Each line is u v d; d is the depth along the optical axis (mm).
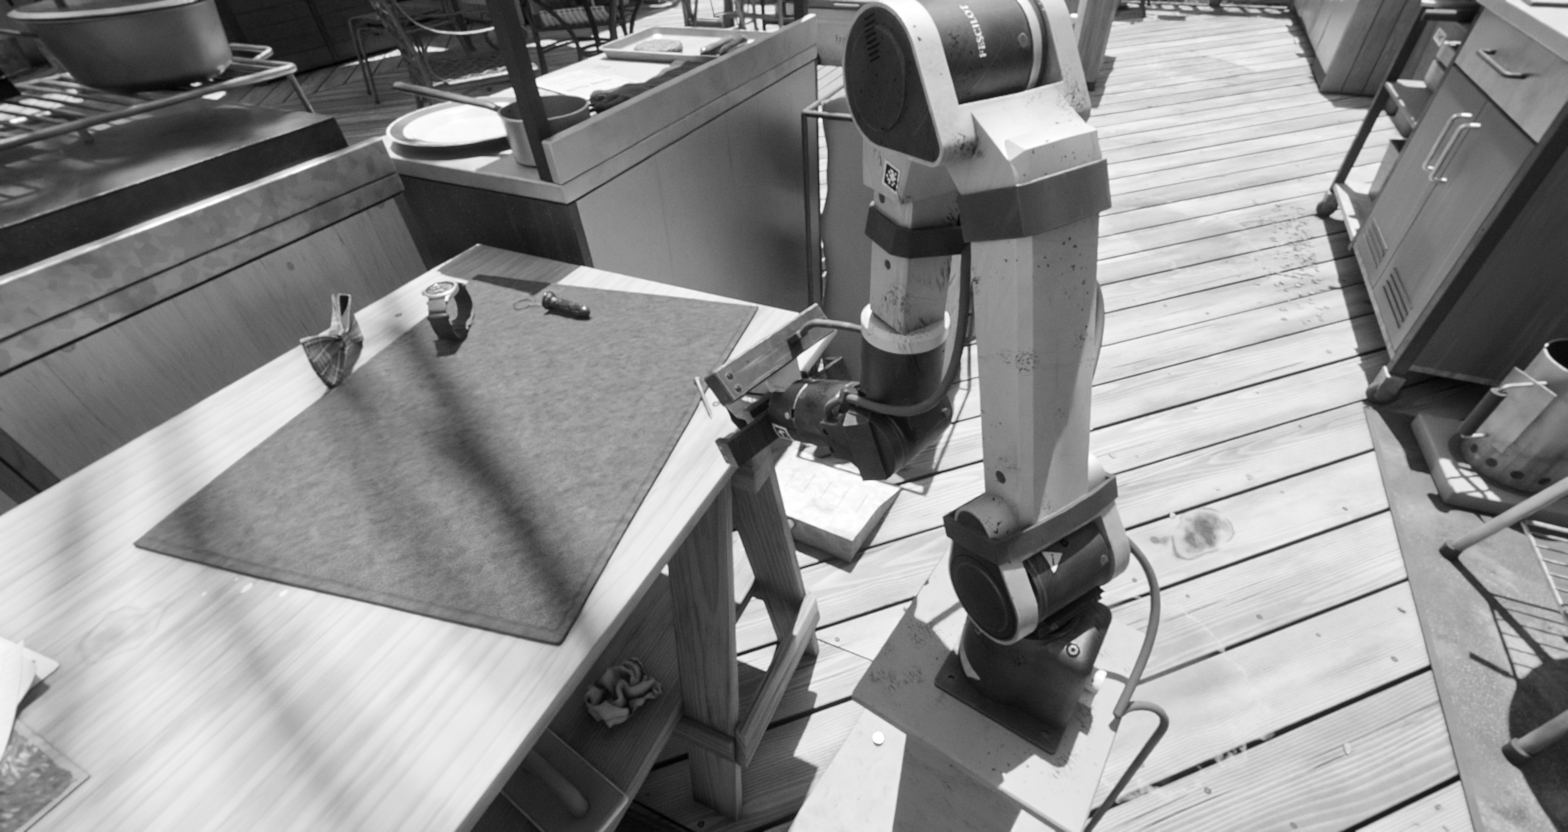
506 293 903
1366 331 2112
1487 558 1451
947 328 428
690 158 1202
